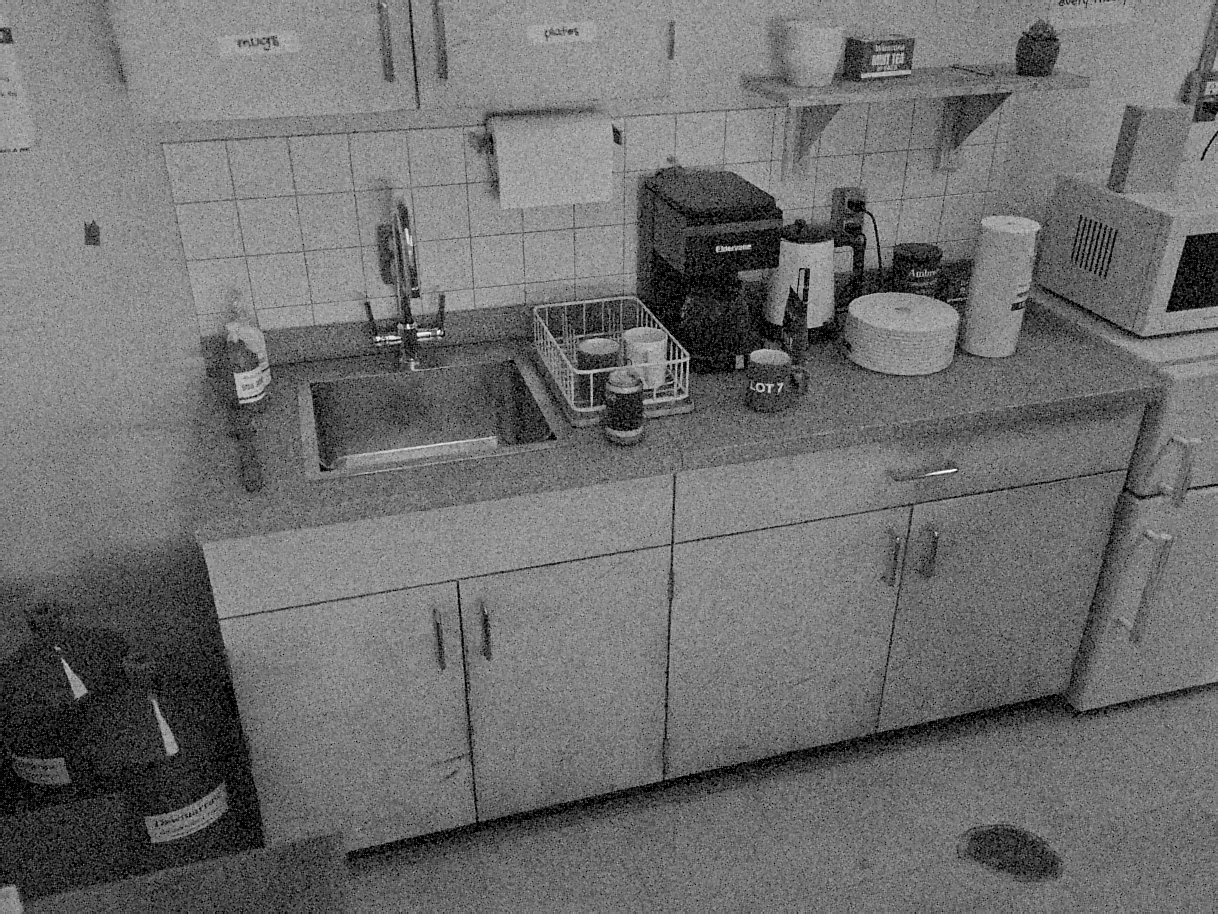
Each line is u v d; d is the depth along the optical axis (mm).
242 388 1930
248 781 2379
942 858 2192
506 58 1706
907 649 2263
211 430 1903
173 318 2088
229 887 1250
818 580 2096
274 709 1871
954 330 2106
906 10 2218
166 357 2120
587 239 2246
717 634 2088
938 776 2389
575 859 2188
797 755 2428
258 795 1951
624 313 2320
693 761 2238
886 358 2100
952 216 2475
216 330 2116
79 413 2124
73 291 2014
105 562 2289
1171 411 2130
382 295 2178
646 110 2160
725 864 2177
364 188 2068
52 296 2007
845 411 1967
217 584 1724
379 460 2147
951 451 2037
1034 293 2486
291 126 1985
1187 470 2138
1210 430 2187
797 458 1940
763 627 2114
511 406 2191
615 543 1913
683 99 2171
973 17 2268
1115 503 2232
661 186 2096
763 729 2253
